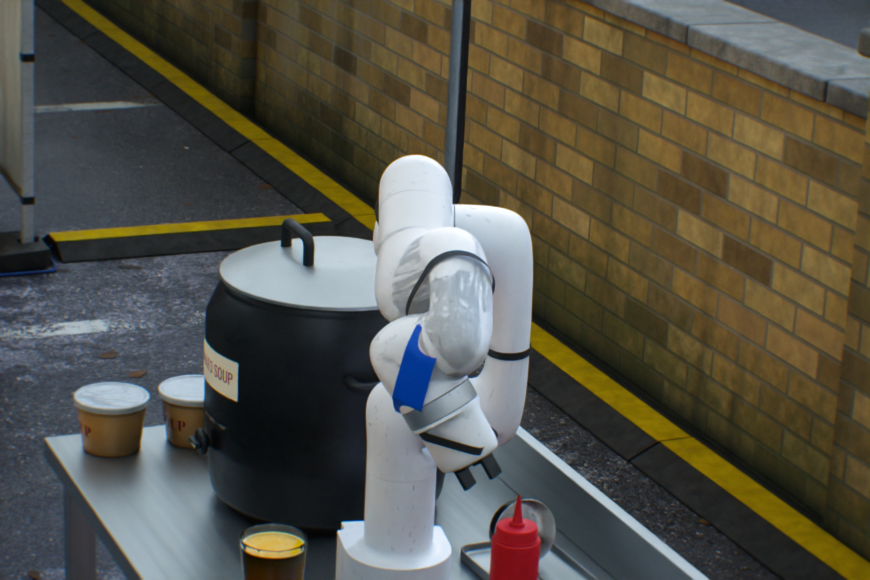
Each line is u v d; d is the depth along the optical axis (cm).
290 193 746.8
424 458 254.7
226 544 276.6
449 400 226.6
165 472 297.4
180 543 276.1
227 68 852.5
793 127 506.3
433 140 693.1
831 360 499.5
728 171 534.0
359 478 275.6
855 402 481.9
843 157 488.8
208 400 282.9
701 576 255.6
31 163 656.7
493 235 247.5
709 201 543.3
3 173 703.9
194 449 305.6
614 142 585.4
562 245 617.8
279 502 277.5
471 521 287.3
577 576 272.2
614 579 272.6
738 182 530.2
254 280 275.9
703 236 547.3
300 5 791.0
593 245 600.9
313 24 780.6
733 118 529.9
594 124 594.9
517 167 640.0
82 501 289.5
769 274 520.8
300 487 275.7
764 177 519.4
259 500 278.7
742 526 499.1
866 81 488.5
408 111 709.3
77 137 809.6
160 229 688.2
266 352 271.8
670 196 560.6
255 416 275.1
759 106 518.9
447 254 228.7
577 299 612.0
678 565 258.2
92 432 300.1
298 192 745.1
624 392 571.2
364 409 273.0
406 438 252.2
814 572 475.6
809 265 504.8
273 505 278.0
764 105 516.9
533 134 628.8
